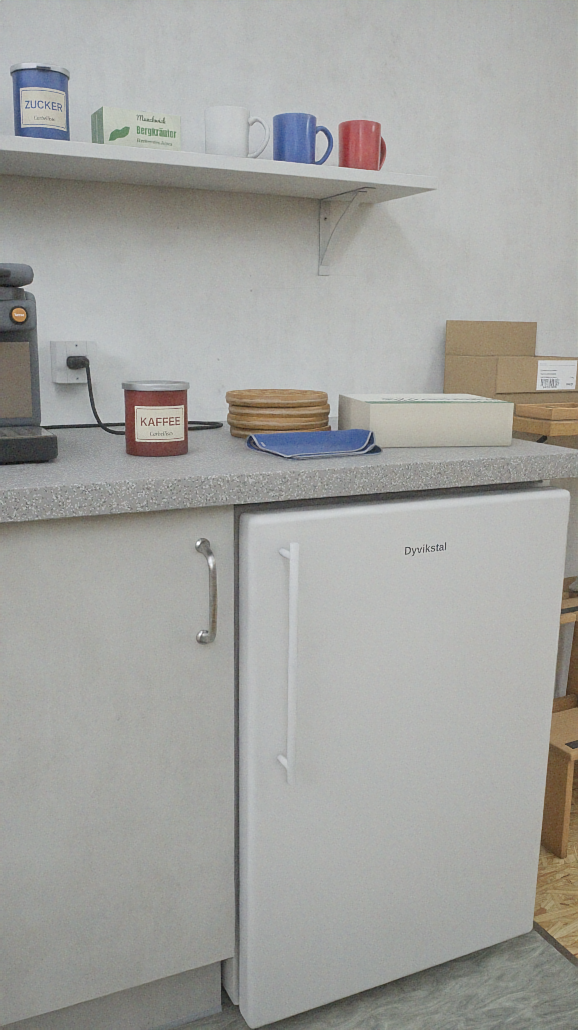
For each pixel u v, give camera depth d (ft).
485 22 5.979
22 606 3.505
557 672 7.523
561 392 6.012
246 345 5.715
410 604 4.171
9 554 3.442
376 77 5.722
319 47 5.517
